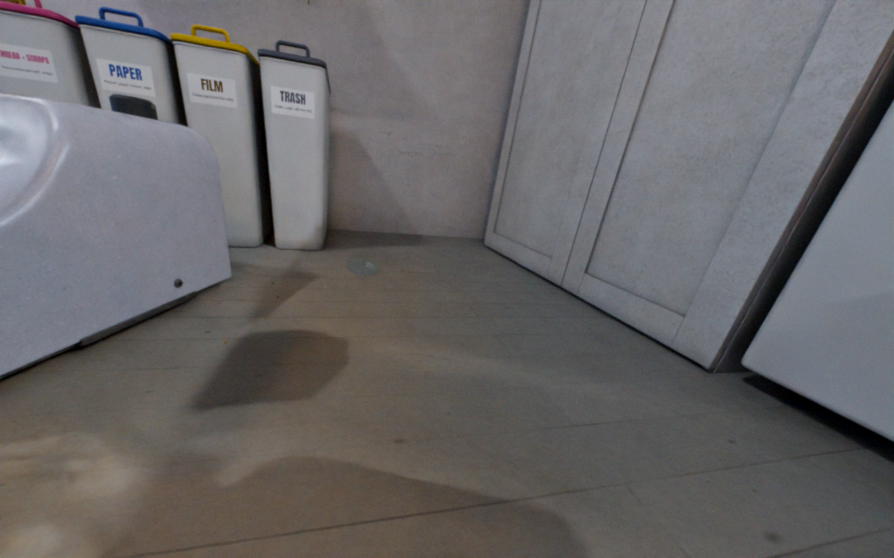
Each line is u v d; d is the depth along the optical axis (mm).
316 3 1214
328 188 1478
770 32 507
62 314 415
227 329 557
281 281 807
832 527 315
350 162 1454
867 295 410
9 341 367
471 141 1528
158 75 853
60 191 393
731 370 589
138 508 267
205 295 681
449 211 1641
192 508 271
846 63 423
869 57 405
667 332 649
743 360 537
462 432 384
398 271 994
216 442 336
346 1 1230
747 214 524
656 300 681
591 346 637
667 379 547
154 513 264
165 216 543
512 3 1345
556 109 1028
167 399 387
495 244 1410
